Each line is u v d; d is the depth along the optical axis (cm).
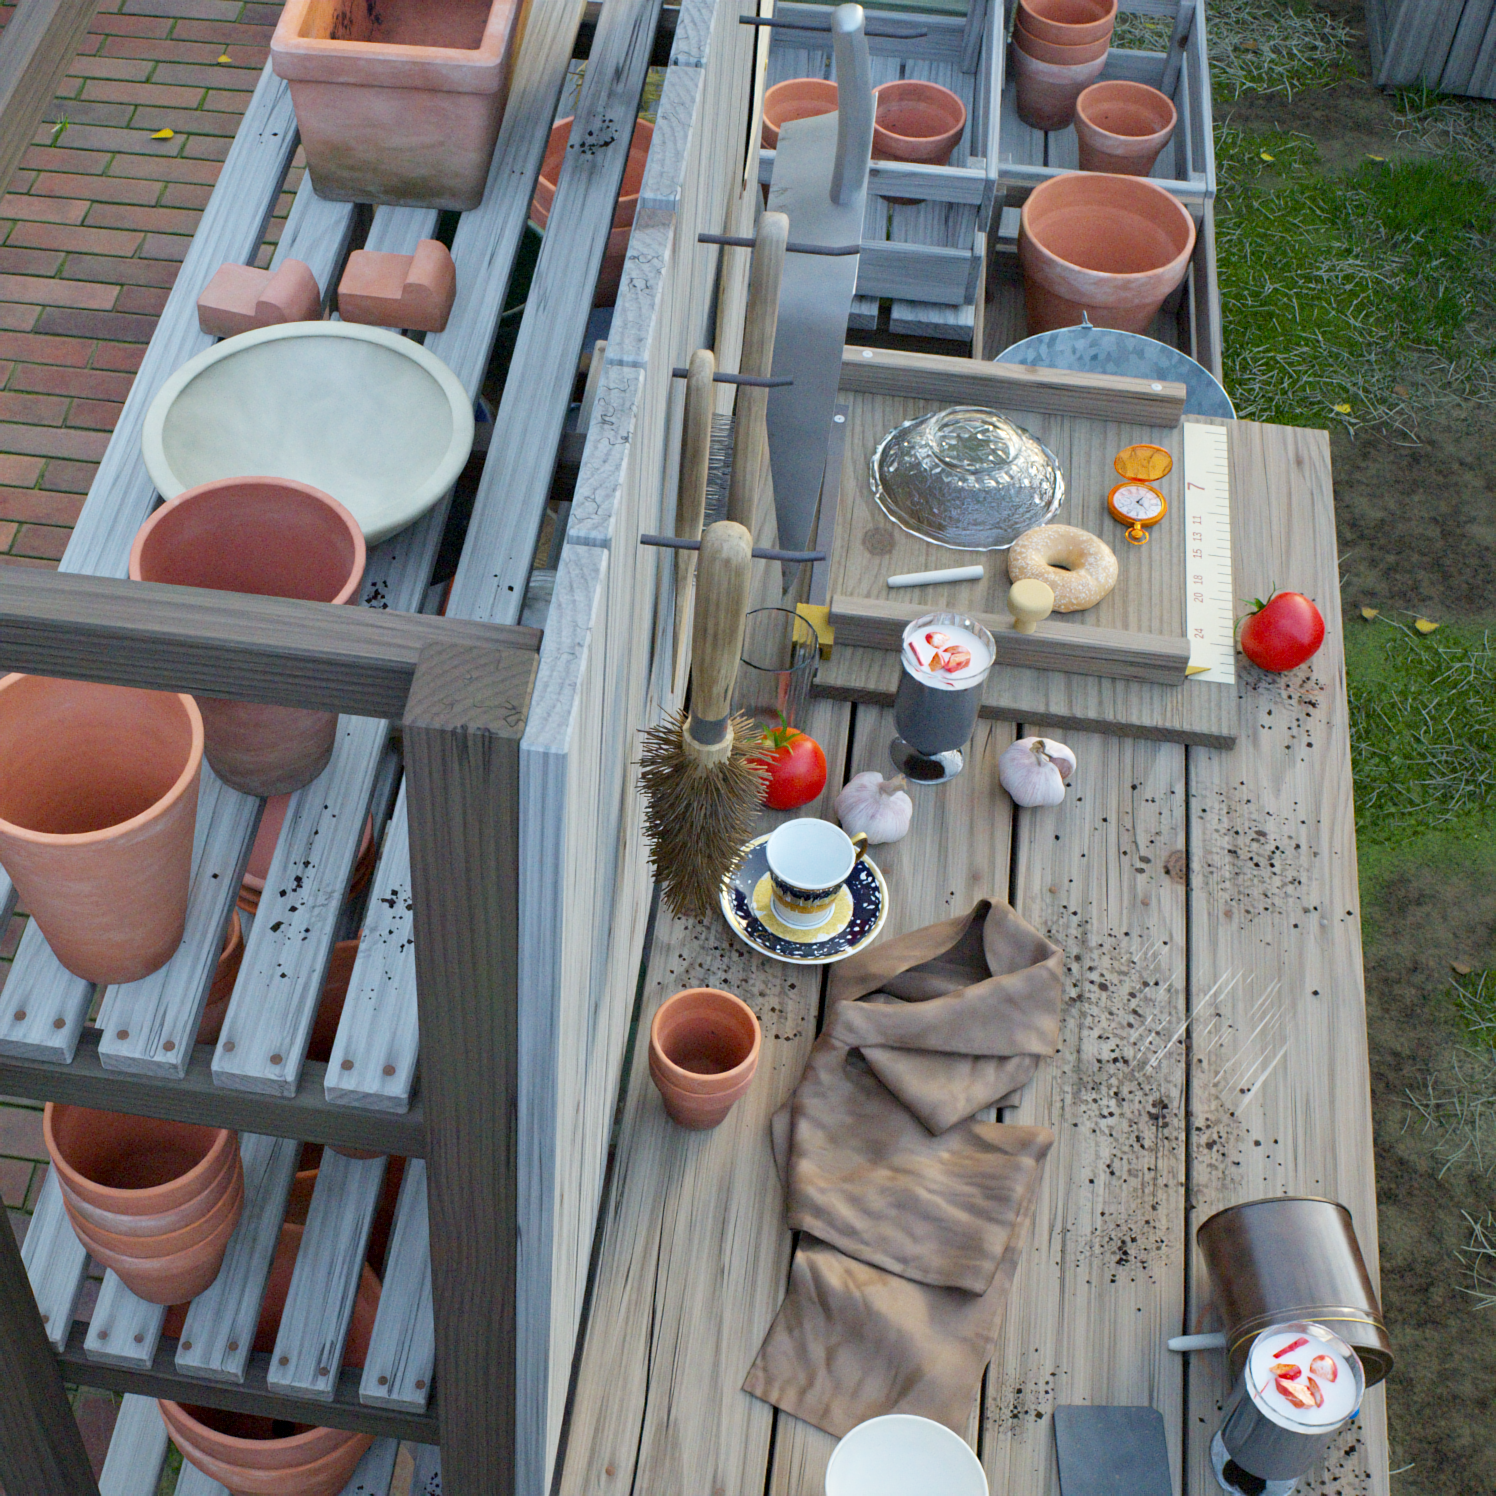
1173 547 190.8
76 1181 134.2
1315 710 182.0
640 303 102.2
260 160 163.9
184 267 156.8
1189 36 303.2
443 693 88.2
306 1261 149.8
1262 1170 157.3
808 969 168.5
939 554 190.9
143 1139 144.9
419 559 139.3
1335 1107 160.1
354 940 149.9
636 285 102.9
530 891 93.5
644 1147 160.0
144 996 120.8
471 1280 120.1
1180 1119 160.0
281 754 124.9
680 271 113.6
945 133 248.7
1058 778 174.2
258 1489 165.1
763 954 169.4
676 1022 158.3
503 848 92.1
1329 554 192.4
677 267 111.1
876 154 246.5
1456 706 288.0
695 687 116.5
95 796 121.0
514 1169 110.8
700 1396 148.7
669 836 123.5
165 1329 168.9
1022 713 181.0
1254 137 360.0
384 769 174.4
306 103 153.6
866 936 168.2
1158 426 199.6
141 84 376.2
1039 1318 151.2
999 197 276.8
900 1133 158.5
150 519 120.9
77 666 95.4
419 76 149.5
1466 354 327.4
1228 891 171.6
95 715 117.6
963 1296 152.2
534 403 147.5
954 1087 159.7
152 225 353.4
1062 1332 150.6
